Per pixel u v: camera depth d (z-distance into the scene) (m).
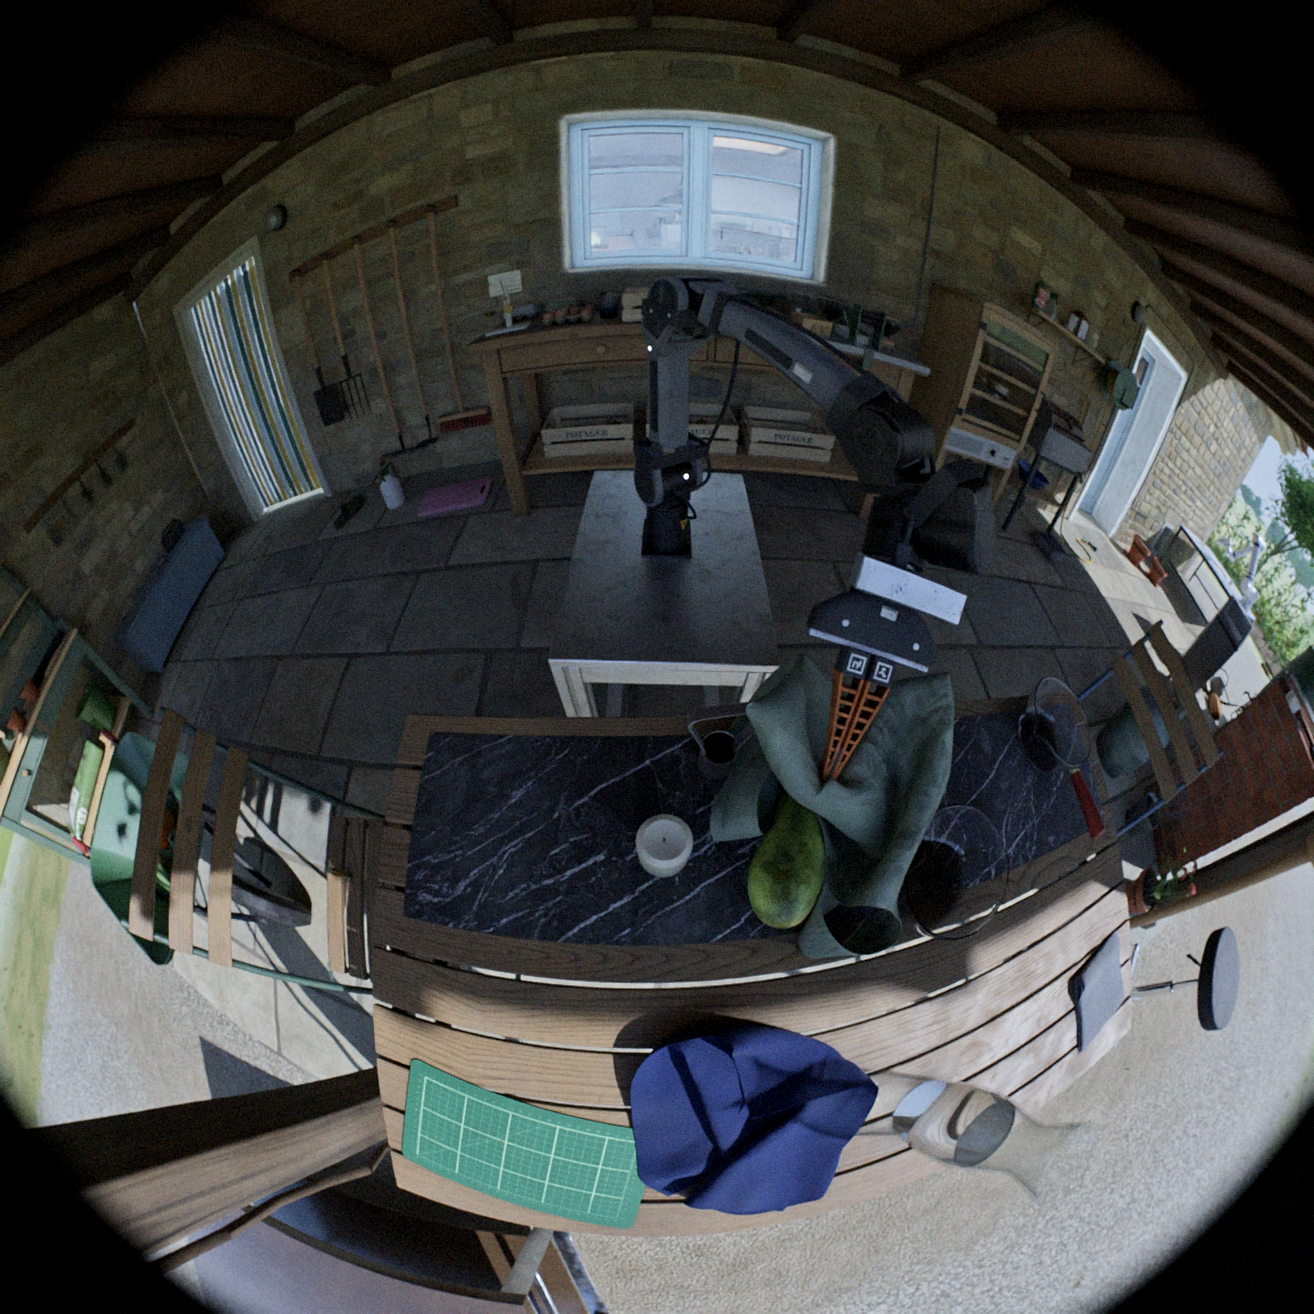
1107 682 1.386
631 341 1.282
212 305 0.729
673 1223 0.135
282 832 1.008
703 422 1.818
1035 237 0.678
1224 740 0.491
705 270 1.415
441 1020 0.294
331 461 2.033
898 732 0.411
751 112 0.585
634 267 1.401
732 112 0.598
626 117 0.665
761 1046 0.278
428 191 0.814
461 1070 0.259
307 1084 0.287
